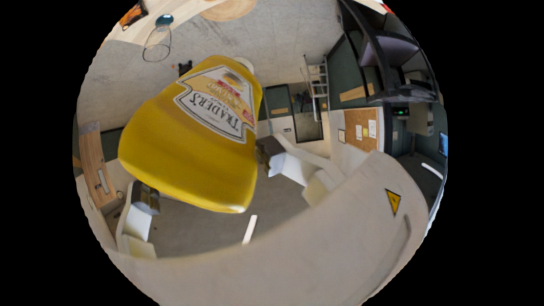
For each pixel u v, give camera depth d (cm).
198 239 141.5
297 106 664.6
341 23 59.0
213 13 34.2
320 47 139.9
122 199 203.0
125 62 51.9
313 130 678.3
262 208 215.3
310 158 5.6
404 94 27.2
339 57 130.4
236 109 6.9
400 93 28.0
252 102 8.8
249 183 5.4
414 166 134.6
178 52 98.5
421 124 108.8
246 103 8.0
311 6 54.2
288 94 373.4
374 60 55.3
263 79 298.9
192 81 5.5
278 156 6.0
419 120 115.3
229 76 7.9
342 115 184.4
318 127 668.9
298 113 672.7
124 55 41.3
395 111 123.1
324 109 363.3
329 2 40.9
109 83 54.1
